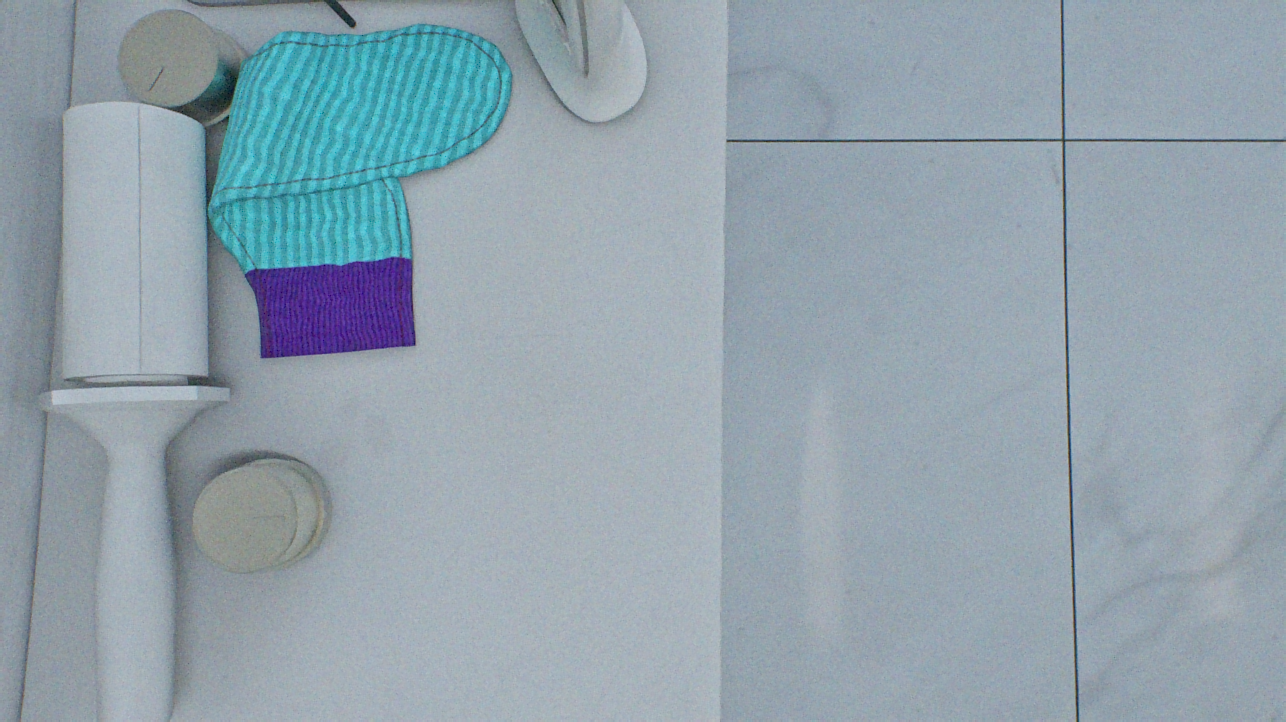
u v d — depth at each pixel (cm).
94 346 32.5
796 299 117.7
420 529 36.9
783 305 117.6
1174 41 119.4
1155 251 117.1
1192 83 118.9
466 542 36.8
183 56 35.8
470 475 37.0
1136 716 112.2
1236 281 116.5
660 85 38.3
